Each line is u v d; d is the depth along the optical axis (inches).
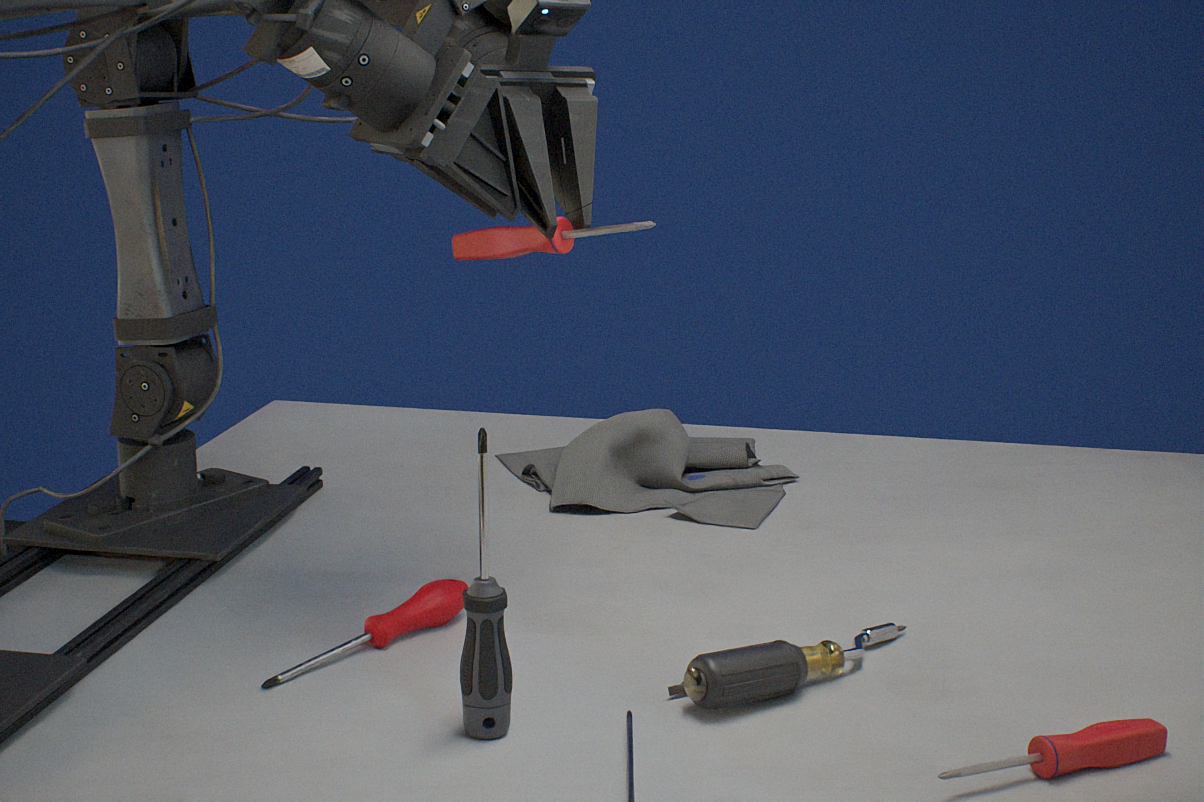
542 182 50.53
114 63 57.61
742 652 49.37
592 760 46.57
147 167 58.66
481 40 53.12
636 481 68.54
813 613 56.47
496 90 49.02
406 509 66.36
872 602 57.38
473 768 46.12
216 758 46.65
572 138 51.22
